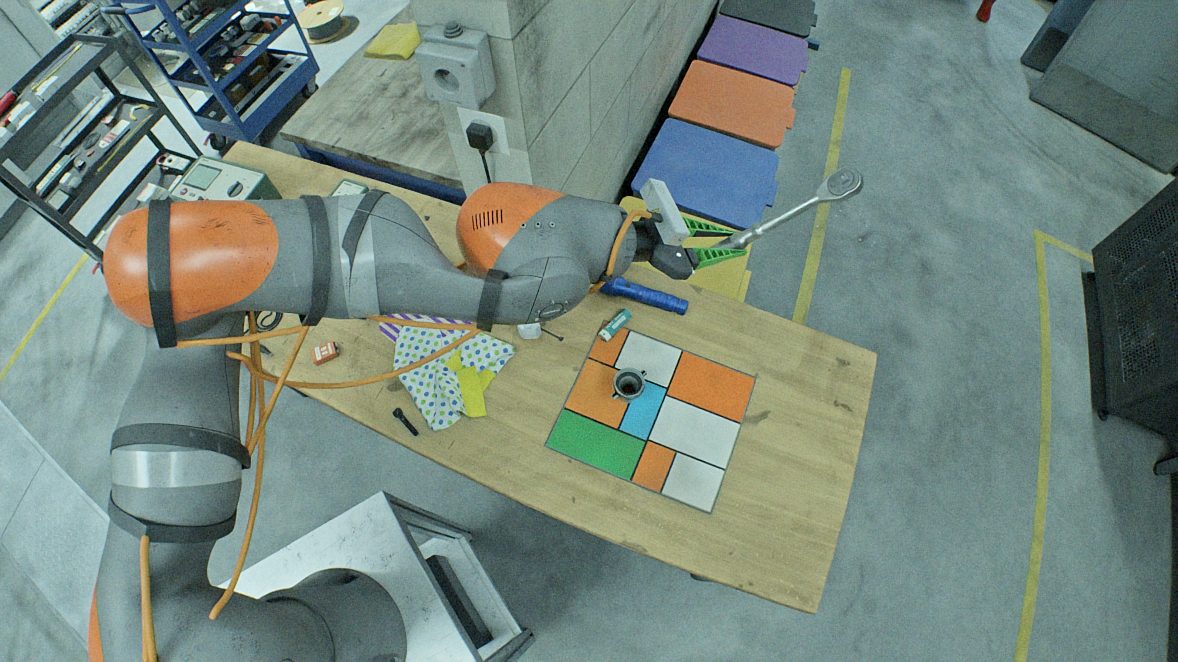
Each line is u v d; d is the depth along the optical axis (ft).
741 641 4.303
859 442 2.537
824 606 4.394
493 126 2.536
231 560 4.677
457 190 3.597
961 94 7.711
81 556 4.588
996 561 4.418
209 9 5.706
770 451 2.542
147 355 1.544
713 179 4.567
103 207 7.105
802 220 6.422
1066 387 5.235
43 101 4.102
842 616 4.336
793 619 4.362
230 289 1.412
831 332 5.699
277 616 1.552
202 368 1.565
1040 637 4.002
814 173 6.791
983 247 6.205
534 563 4.709
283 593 1.985
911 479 4.894
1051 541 4.439
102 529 4.748
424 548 4.363
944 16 8.942
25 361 5.801
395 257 1.660
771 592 2.230
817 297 5.909
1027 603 4.179
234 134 6.827
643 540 2.373
